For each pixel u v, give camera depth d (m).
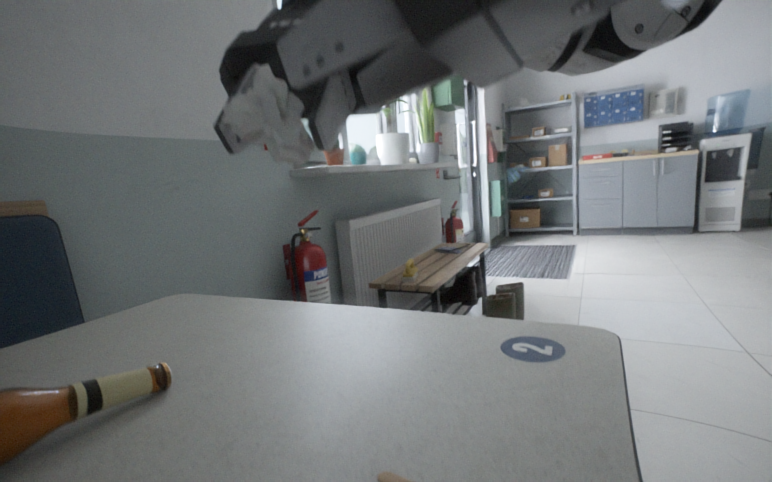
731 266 3.123
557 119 5.202
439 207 2.843
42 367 0.451
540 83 5.212
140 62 1.084
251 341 0.465
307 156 0.228
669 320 2.217
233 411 0.321
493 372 0.344
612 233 4.761
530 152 5.423
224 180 1.327
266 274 1.493
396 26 0.150
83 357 0.465
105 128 1.007
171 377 0.361
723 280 2.811
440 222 2.862
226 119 0.224
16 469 0.289
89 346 0.498
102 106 1.002
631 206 4.561
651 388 1.593
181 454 0.273
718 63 4.432
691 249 3.750
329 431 0.283
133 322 0.580
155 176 1.120
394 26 0.151
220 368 0.401
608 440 0.249
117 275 1.031
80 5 0.979
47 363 0.460
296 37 0.171
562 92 5.117
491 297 1.795
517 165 5.234
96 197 0.988
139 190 1.081
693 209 4.308
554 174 5.340
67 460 0.285
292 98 0.236
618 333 2.112
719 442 1.304
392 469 0.241
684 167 4.275
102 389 0.321
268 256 1.502
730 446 1.292
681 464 1.215
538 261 3.824
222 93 1.322
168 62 1.154
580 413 0.278
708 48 4.445
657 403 1.496
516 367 0.349
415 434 0.271
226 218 1.334
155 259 1.120
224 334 0.496
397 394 0.322
